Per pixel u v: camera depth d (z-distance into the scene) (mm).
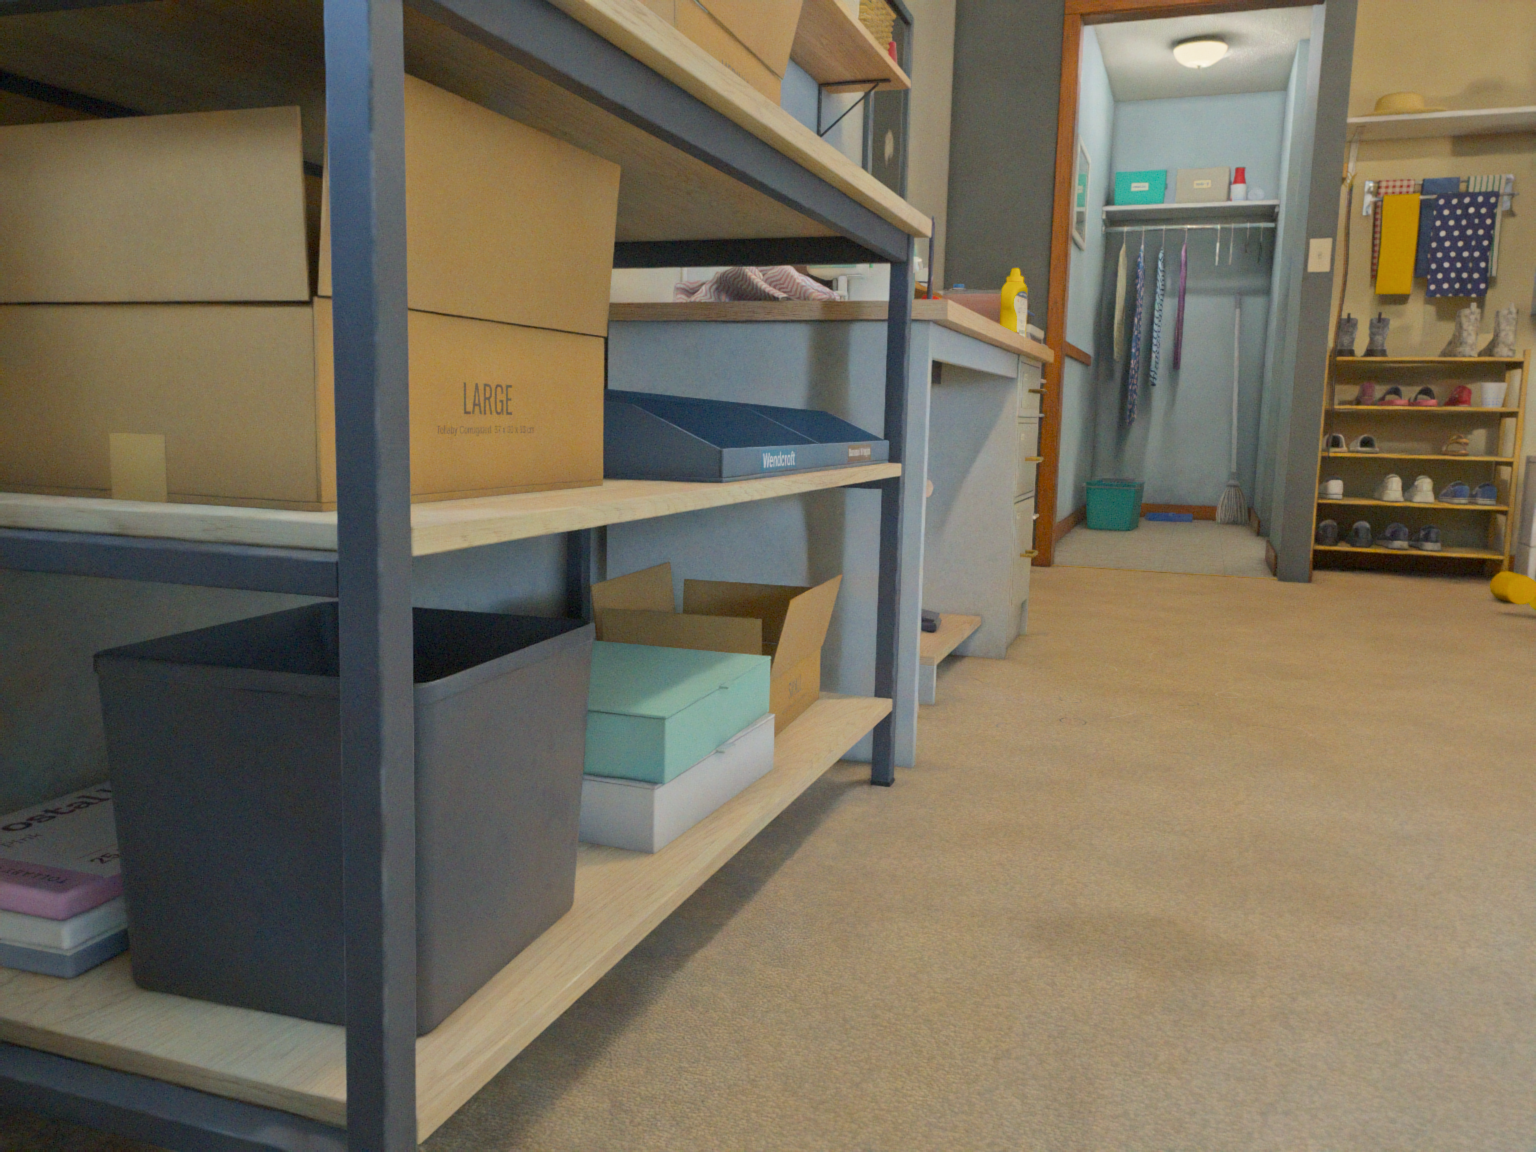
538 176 952
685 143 1035
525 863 948
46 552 751
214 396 788
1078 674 2753
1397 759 2116
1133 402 7061
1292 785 1946
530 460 992
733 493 1169
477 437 920
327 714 805
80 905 912
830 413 1964
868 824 1706
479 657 1069
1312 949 1339
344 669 685
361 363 659
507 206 919
